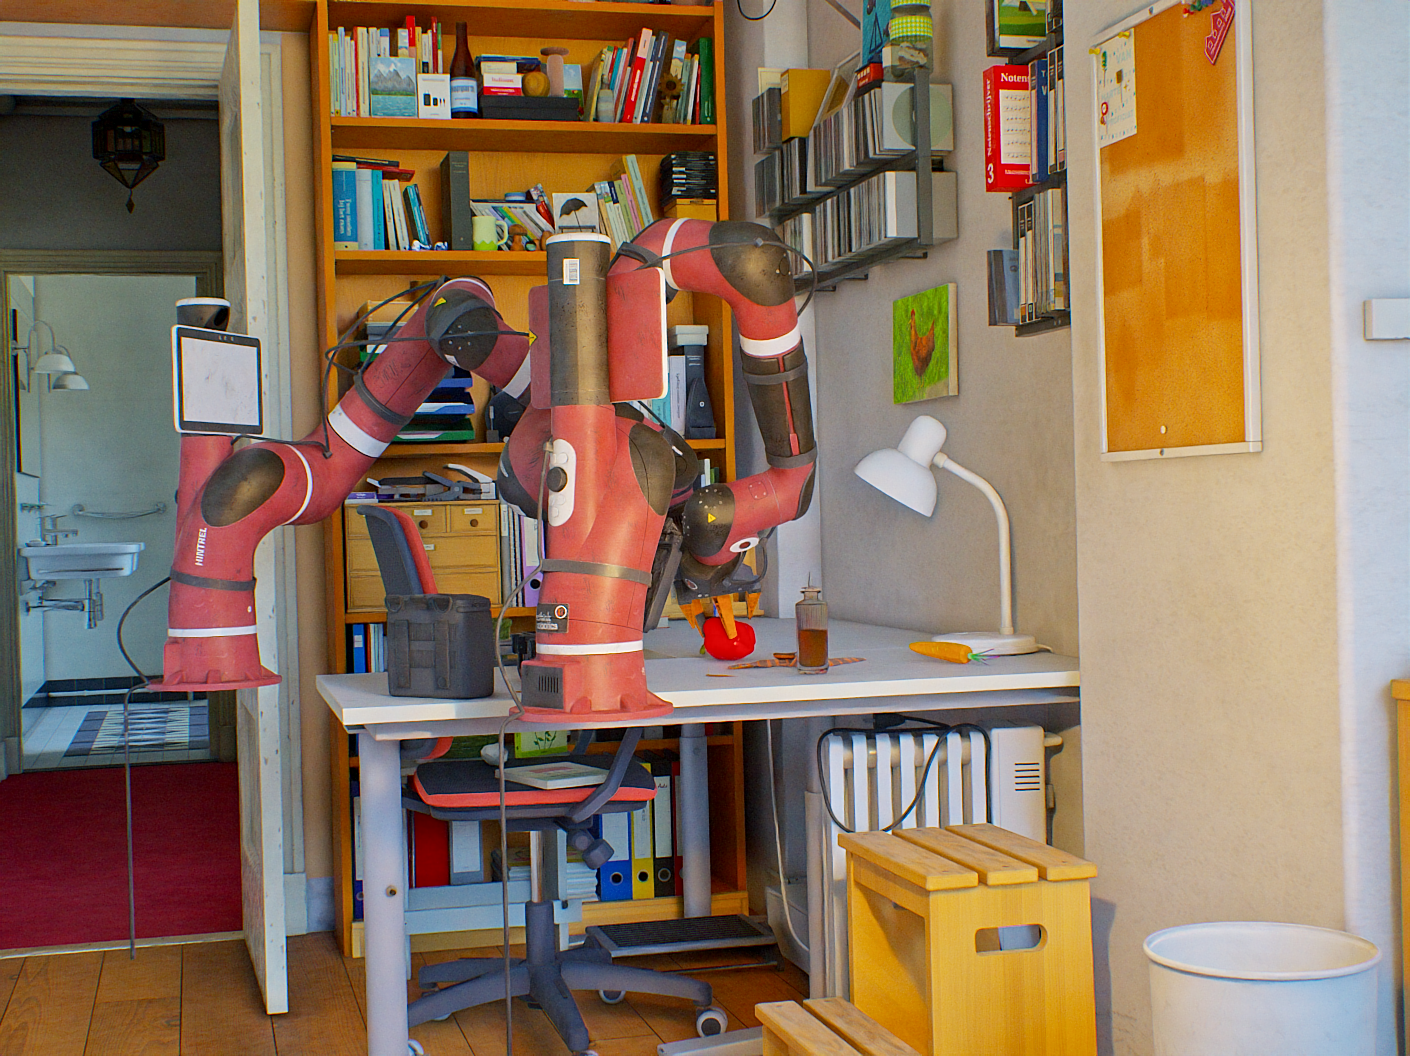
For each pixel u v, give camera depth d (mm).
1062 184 2919
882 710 2929
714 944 4109
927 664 3108
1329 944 2186
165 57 4577
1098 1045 2838
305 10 4466
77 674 10769
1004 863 2642
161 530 10881
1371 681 2210
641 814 4576
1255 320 2352
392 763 2932
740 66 4701
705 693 2771
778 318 2762
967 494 3673
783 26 4517
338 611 4404
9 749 7827
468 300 2972
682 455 3077
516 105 4519
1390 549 2216
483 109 4504
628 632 2435
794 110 4279
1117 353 2695
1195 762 2538
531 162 4796
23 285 9939
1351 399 2203
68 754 8470
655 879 4586
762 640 3777
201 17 4503
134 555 9697
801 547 4531
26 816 6682
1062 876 2612
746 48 4647
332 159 4430
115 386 10817
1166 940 2203
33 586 9403
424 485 4731
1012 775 3199
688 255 2752
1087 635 2835
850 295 4288
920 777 3259
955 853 2727
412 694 2767
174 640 3028
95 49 4535
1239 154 2358
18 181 7856
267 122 4636
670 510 3205
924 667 3052
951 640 3255
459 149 4731
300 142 4668
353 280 4687
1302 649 2285
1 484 7829
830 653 3395
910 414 3952
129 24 4548
